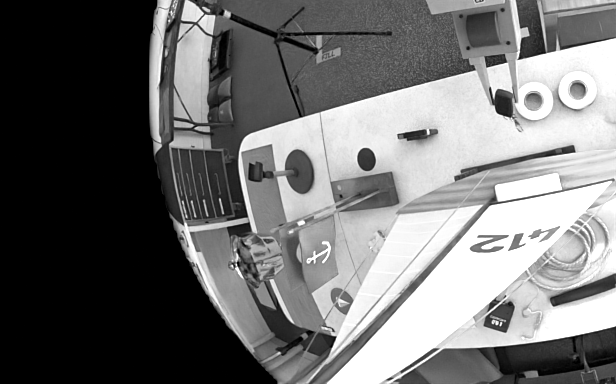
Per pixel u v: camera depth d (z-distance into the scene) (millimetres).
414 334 124
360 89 1431
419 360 713
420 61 1456
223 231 1178
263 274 359
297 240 386
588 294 573
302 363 921
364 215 621
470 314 143
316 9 1504
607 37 1222
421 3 1505
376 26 1485
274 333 1093
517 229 330
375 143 650
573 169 497
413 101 666
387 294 173
